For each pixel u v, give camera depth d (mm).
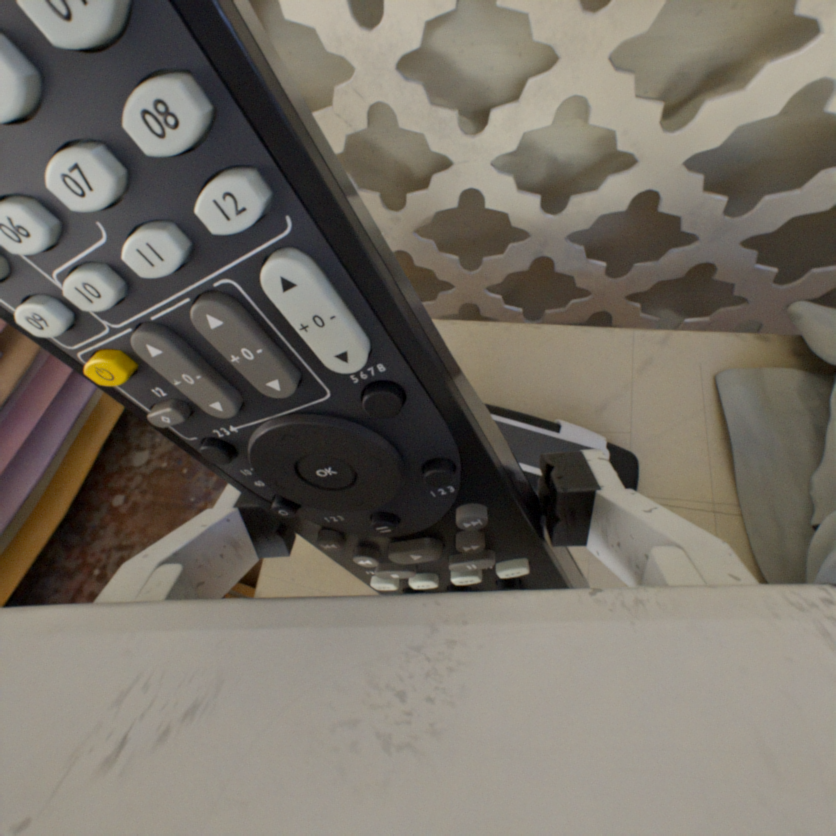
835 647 53
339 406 68
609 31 262
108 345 63
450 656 56
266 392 63
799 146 356
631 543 88
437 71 339
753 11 288
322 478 79
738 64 312
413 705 52
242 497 103
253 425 73
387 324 57
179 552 89
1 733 55
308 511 94
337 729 50
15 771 51
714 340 271
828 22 247
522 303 581
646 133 302
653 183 328
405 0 266
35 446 261
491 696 52
